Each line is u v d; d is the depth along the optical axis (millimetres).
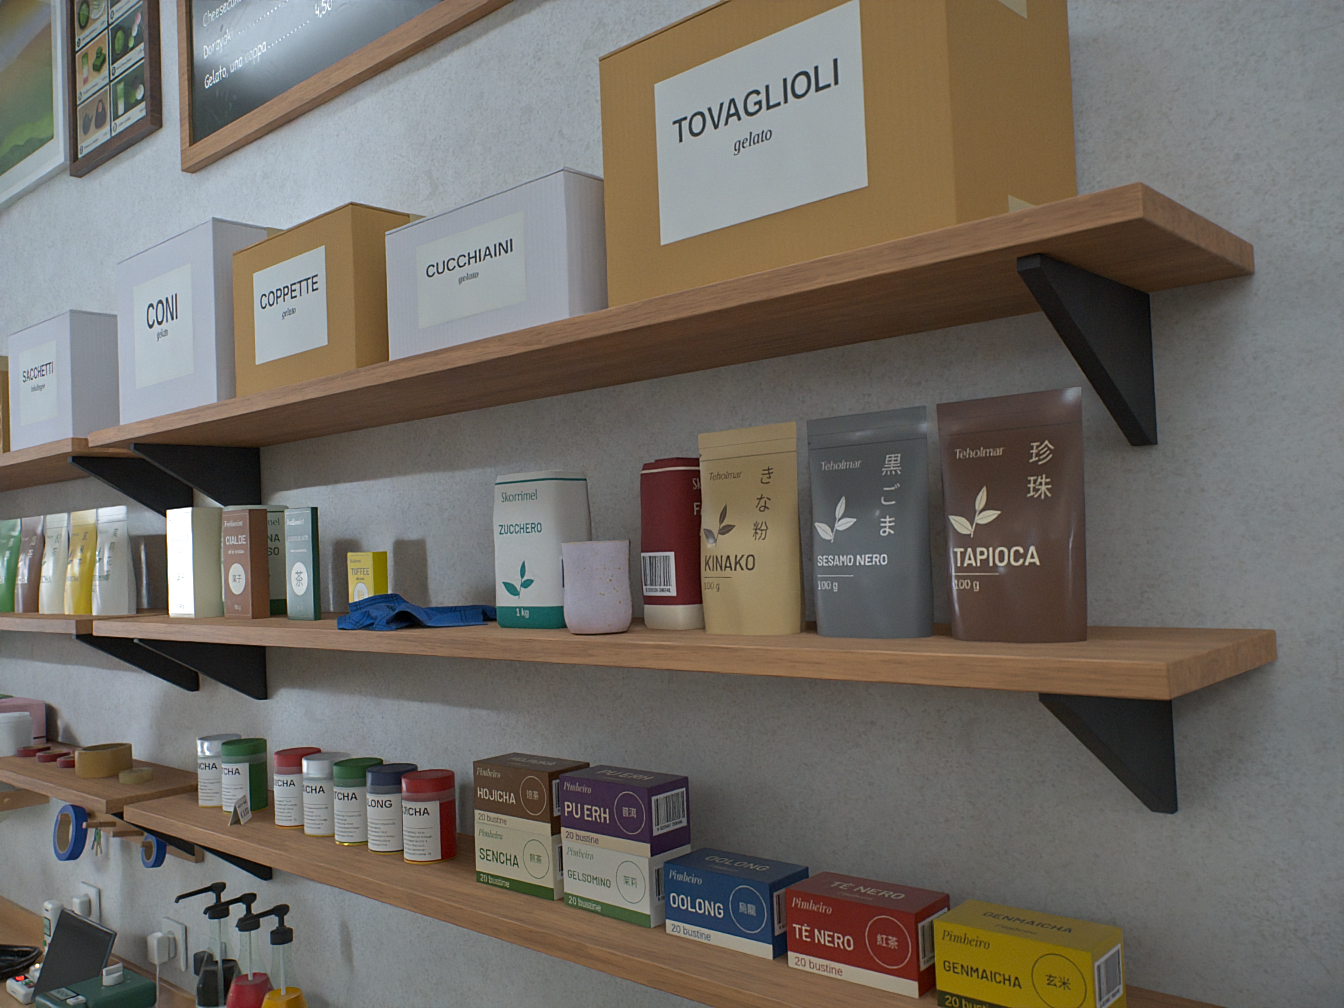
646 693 1334
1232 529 904
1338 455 854
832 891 1016
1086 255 805
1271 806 886
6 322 2767
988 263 817
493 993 1525
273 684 1913
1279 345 881
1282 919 881
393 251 1279
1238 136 900
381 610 1396
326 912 1804
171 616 1797
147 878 2244
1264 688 889
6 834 2778
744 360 1213
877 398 1123
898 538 934
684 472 1125
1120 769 864
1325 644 860
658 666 991
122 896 2324
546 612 1206
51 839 2582
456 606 1448
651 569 1143
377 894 1352
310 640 1375
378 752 1705
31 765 2245
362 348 1333
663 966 1043
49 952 2214
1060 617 844
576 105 1411
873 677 845
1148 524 948
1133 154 955
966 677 794
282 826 1633
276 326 1452
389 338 1284
